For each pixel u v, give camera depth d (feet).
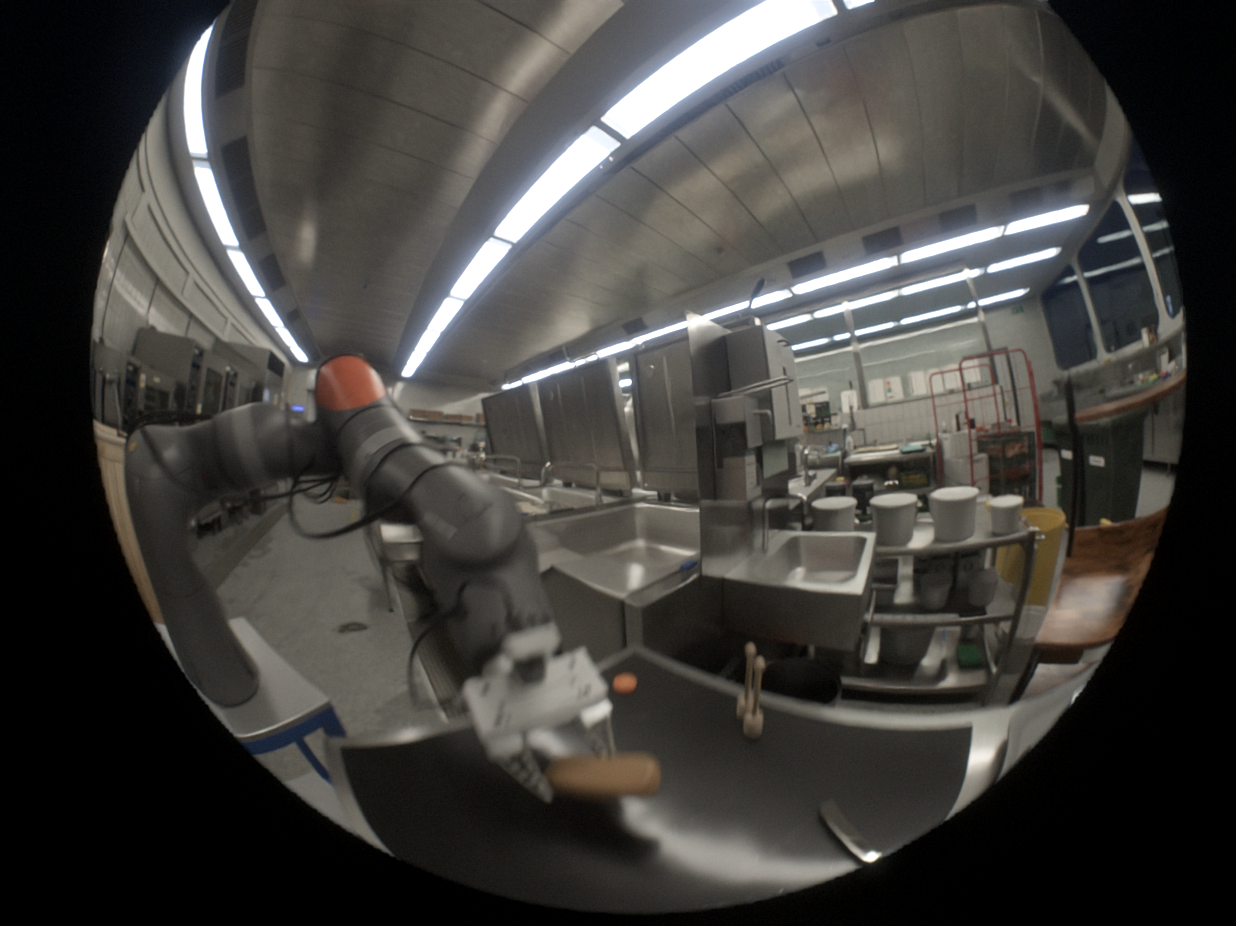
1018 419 11.226
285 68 1.979
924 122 4.588
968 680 1.275
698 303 15.183
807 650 3.281
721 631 2.061
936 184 6.478
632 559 3.906
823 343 21.144
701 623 1.902
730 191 8.341
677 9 3.071
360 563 6.186
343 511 10.781
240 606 1.894
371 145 5.024
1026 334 11.194
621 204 8.890
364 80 3.372
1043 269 7.771
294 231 6.653
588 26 3.640
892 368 18.271
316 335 15.714
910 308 14.368
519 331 19.020
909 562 5.440
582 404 6.192
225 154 2.350
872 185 7.267
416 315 14.373
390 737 0.405
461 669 3.277
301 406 18.424
